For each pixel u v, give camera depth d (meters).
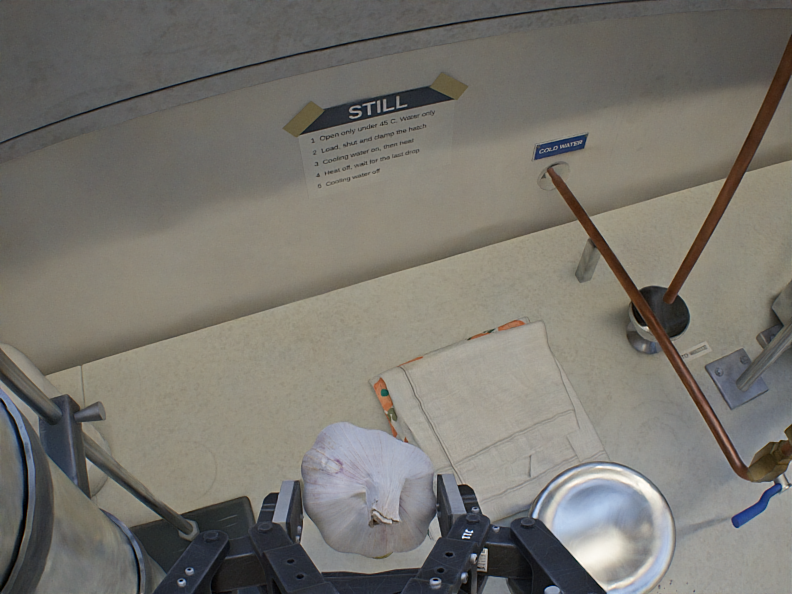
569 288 0.709
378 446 0.246
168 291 0.639
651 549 0.412
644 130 0.706
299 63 0.431
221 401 0.625
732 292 0.707
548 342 0.668
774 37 0.643
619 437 0.603
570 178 0.732
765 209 0.789
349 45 0.434
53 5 0.322
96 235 0.541
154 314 0.659
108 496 0.560
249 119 0.508
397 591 0.171
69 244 0.535
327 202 0.621
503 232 0.772
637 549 0.412
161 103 0.413
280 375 0.644
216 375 0.642
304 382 0.639
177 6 0.360
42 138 0.393
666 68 0.631
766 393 0.627
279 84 0.491
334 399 0.628
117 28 0.355
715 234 0.760
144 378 0.638
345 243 0.682
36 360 0.642
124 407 0.618
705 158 0.802
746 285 0.713
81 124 0.399
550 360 0.646
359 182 0.613
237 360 0.653
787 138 0.840
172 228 0.572
